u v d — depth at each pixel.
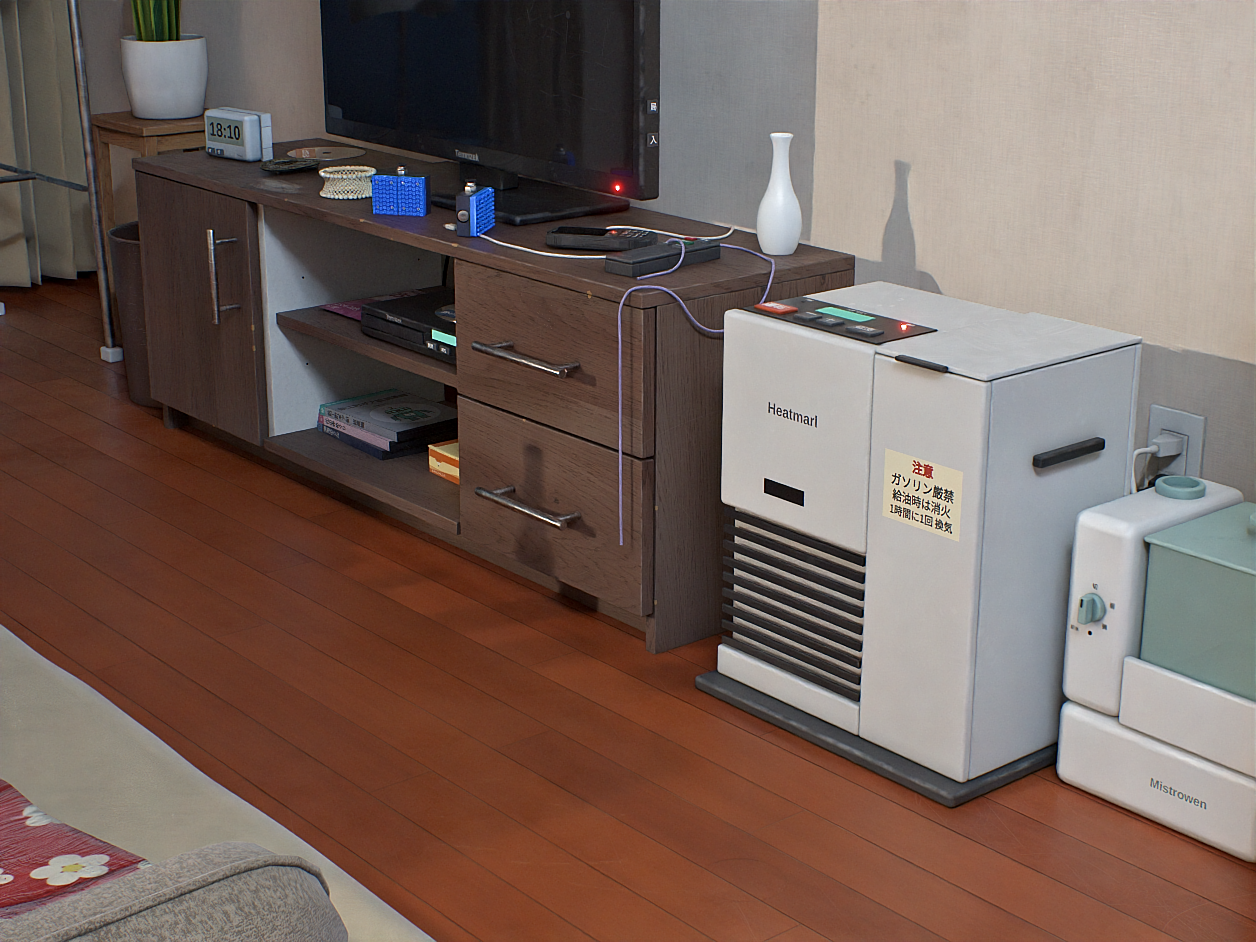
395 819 1.965
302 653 2.356
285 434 2.961
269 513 2.830
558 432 2.381
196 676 2.292
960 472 1.922
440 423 2.875
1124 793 1.975
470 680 2.283
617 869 1.873
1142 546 1.920
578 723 2.175
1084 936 1.762
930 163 2.426
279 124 3.573
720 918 1.790
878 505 2.016
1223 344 2.159
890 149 2.471
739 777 2.053
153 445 3.136
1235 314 2.140
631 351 2.246
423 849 1.908
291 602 2.509
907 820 1.966
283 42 3.509
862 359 1.993
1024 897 1.826
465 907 1.807
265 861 0.928
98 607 2.491
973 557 1.932
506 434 2.464
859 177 2.520
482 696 2.241
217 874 0.910
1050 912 1.801
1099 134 2.229
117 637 2.400
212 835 1.908
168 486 2.943
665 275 2.299
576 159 2.567
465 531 2.576
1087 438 2.001
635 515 2.298
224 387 3.002
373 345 2.726
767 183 2.649
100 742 2.100
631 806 1.992
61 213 4.109
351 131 2.961
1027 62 2.286
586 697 2.239
